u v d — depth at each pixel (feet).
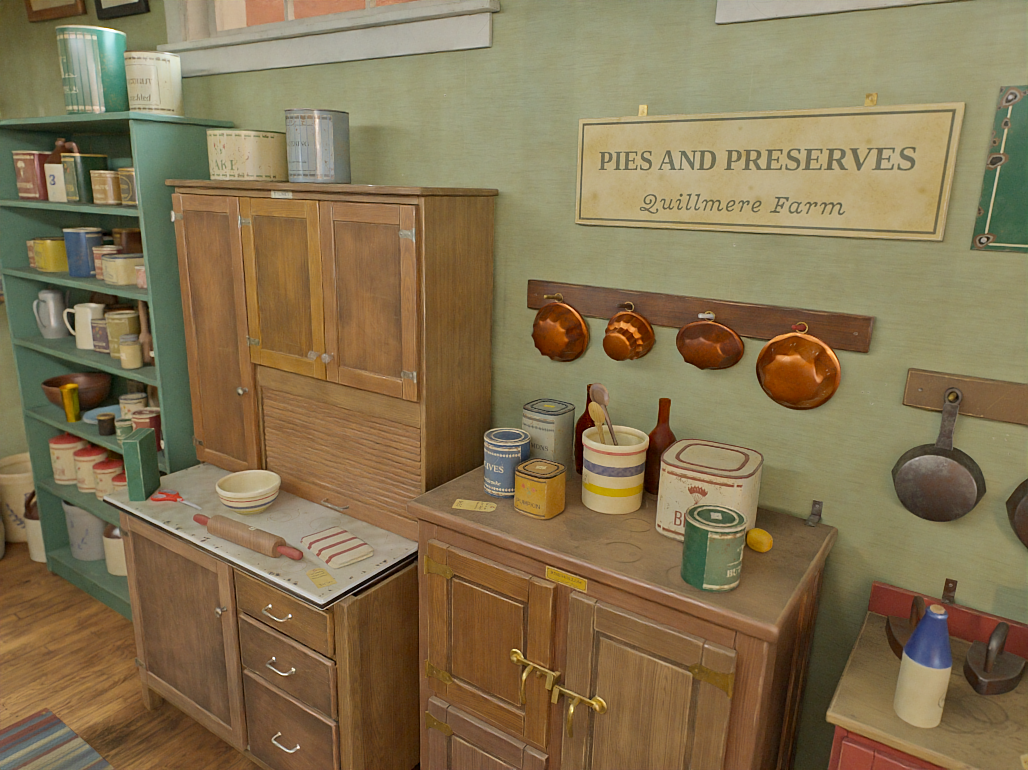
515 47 6.317
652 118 5.700
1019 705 4.474
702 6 5.379
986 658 4.567
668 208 5.775
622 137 5.871
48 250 9.706
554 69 6.152
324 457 7.278
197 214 7.541
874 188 4.935
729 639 4.458
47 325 10.298
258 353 7.399
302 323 6.955
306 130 6.756
